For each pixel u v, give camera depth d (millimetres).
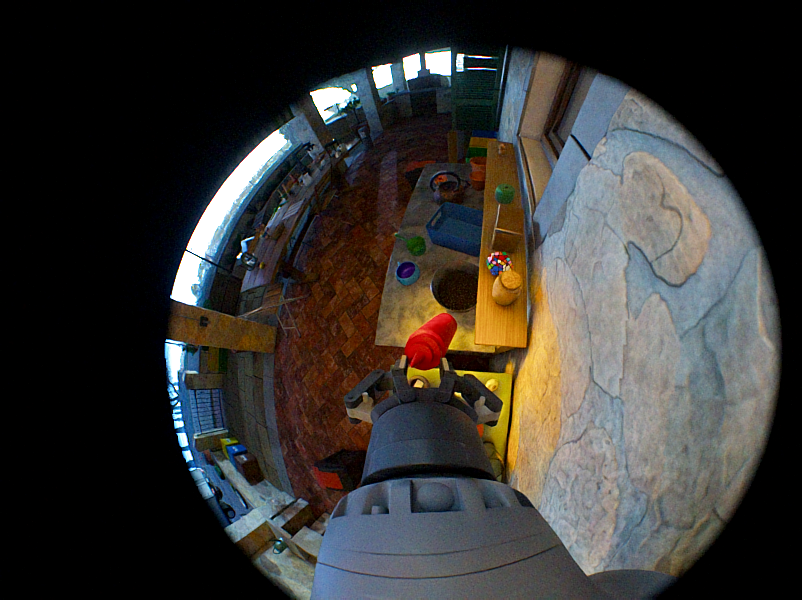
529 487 407
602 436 200
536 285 535
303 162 1624
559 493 260
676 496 59
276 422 1463
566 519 208
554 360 389
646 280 144
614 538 102
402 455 67
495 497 51
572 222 284
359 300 1645
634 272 161
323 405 1540
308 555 614
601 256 214
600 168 156
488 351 770
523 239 584
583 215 241
